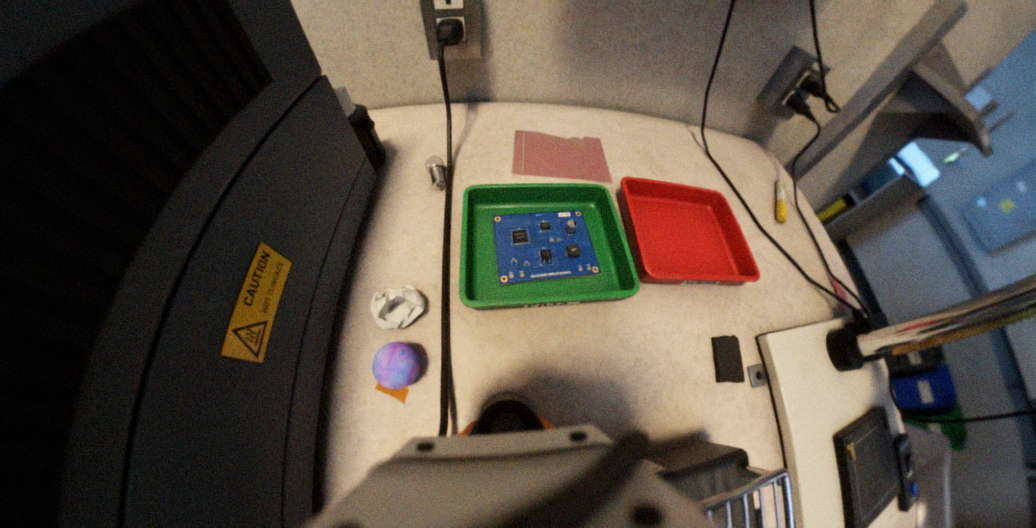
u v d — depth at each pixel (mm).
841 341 177
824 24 186
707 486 112
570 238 243
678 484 113
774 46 243
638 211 271
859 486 117
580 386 188
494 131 324
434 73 314
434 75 317
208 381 73
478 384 184
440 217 251
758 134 401
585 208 266
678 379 193
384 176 274
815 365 185
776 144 416
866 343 154
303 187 143
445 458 59
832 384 175
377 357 155
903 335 118
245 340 97
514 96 362
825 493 128
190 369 65
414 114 338
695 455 135
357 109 221
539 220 250
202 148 68
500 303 185
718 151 363
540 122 342
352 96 321
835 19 173
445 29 211
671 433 173
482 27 263
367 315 200
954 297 656
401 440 160
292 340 133
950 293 684
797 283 251
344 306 201
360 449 153
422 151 297
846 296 244
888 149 274
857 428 143
